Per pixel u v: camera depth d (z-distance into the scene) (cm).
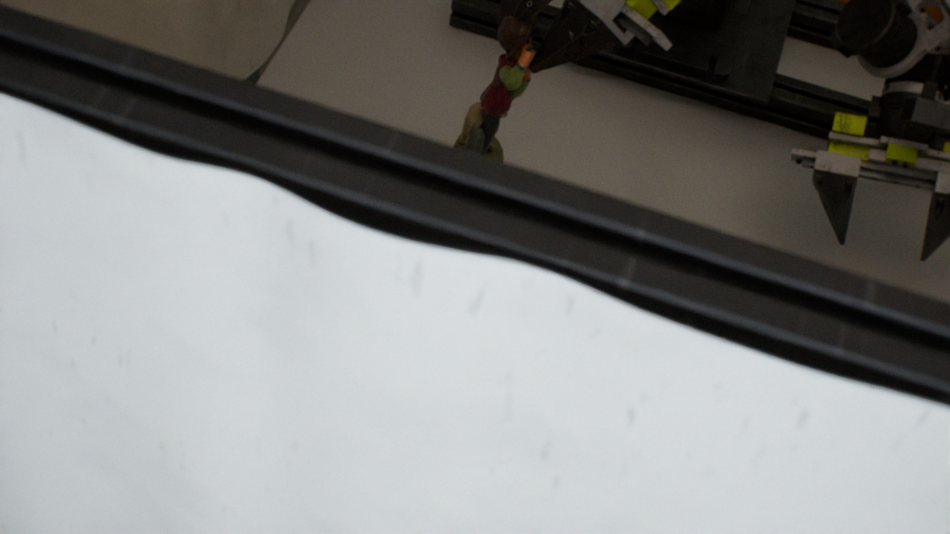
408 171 53.5
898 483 51.9
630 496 57.8
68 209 56.8
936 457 50.2
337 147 53.8
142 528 76.4
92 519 77.6
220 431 65.3
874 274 141.5
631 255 51.1
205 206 53.4
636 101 154.5
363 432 60.4
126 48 55.4
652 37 99.0
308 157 52.6
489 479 61.5
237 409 63.7
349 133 53.6
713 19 153.8
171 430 66.4
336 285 53.7
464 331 53.7
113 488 74.1
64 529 78.9
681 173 147.9
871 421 49.7
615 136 150.5
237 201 52.8
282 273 55.0
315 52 154.1
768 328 49.6
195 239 54.9
